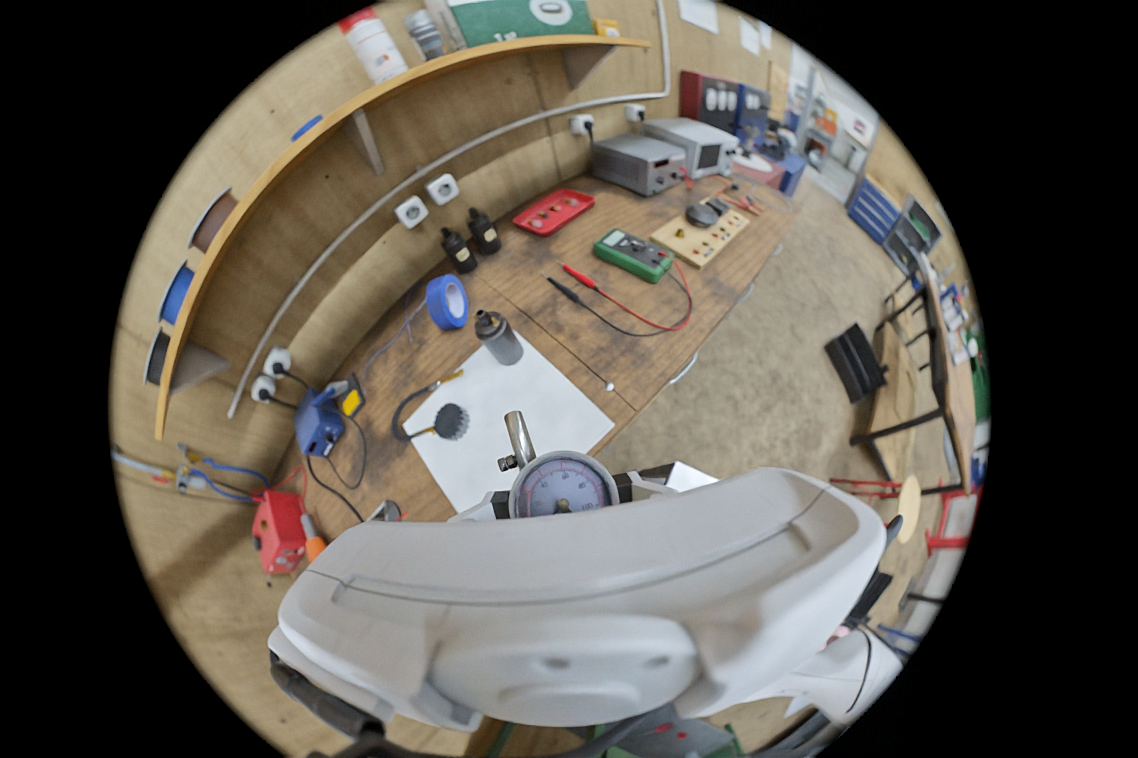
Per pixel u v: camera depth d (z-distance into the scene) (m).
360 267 0.502
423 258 0.622
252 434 0.476
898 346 0.750
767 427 1.134
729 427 1.189
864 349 0.839
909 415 0.613
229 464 0.418
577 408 0.454
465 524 0.091
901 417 0.651
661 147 0.479
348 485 0.514
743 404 1.201
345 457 0.539
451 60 0.124
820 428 1.033
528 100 0.374
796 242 1.391
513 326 0.533
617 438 1.302
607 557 0.063
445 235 0.499
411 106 0.249
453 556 0.071
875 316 1.022
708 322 0.451
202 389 0.259
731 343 1.305
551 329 0.512
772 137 0.843
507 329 0.414
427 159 0.397
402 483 0.484
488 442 0.469
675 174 0.520
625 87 0.412
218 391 0.314
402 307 0.637
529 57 0.237
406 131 0.301
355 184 0.331
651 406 1.311
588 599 0.052
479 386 0.505
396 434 0.506
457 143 0.403
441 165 0.433
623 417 0.436
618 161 0.534
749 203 0.521
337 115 0.112
